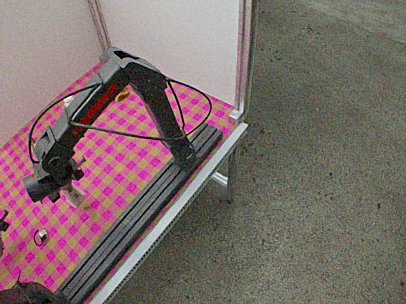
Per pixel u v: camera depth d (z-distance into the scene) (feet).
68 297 1.919
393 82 7.626
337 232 4.821
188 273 4.554
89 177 2.818
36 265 2.198
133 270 2.320
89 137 3.161
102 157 2.972
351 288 4.105
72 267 2.209
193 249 4.829
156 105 1.831
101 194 2.691
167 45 3.230
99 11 3.410
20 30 2.689
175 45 3.142
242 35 2.292
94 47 3.870
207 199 5.433
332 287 4.168
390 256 4.373
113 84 1.454
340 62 8.194
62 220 2.507
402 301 3.911
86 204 2.622
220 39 2.647
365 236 4.688
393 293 3.984
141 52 3.686
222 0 2.230
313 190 5.414
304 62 8.102
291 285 4.295
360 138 6.197
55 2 2.864
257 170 5.784
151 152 2.987
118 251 2.201
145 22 3.116
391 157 5.800
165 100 1.862
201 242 4.906
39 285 1.665
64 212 2.563
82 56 3.756
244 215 5.195
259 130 6.431
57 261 2.235
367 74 7.844
